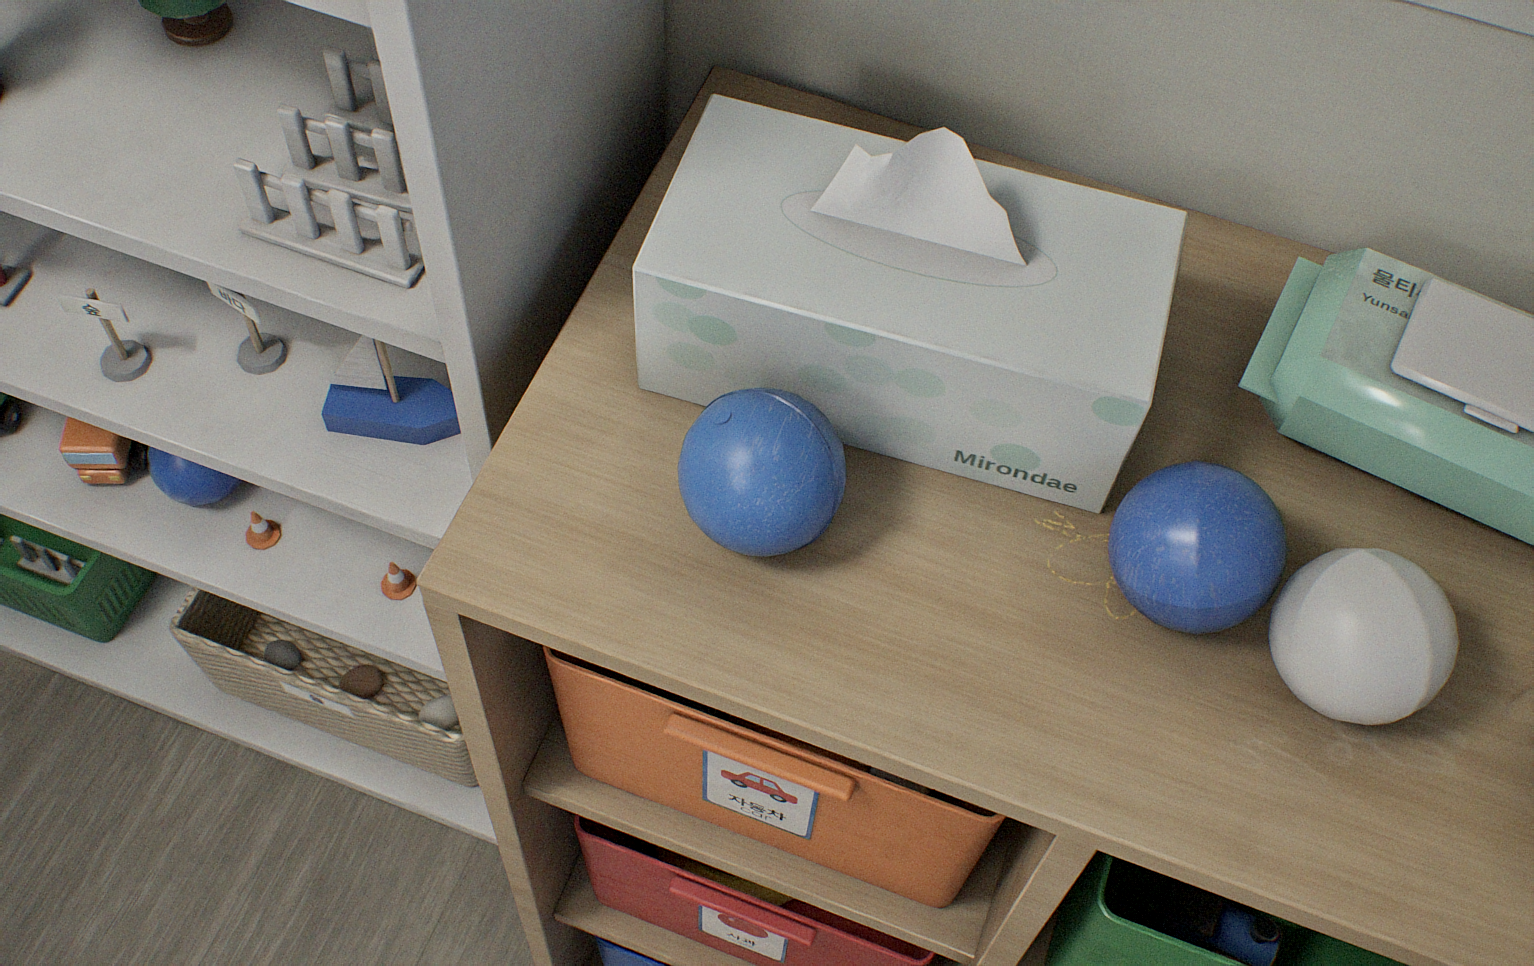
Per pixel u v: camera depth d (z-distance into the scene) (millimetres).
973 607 681
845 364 672
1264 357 729
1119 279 670
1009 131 837
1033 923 744
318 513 1219
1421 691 611
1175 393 750
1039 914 731
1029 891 712
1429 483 699
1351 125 754
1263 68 746
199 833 1482
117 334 1033
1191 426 740
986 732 649
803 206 683
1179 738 652
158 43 873
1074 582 690
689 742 759
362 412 985
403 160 632
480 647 738
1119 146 817
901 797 750
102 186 814
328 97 857
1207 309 780
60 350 1023
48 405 1013
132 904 1442
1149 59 766
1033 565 694
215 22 876
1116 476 682
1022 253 675
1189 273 792
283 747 1451
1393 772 648
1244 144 787
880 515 704
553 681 799
